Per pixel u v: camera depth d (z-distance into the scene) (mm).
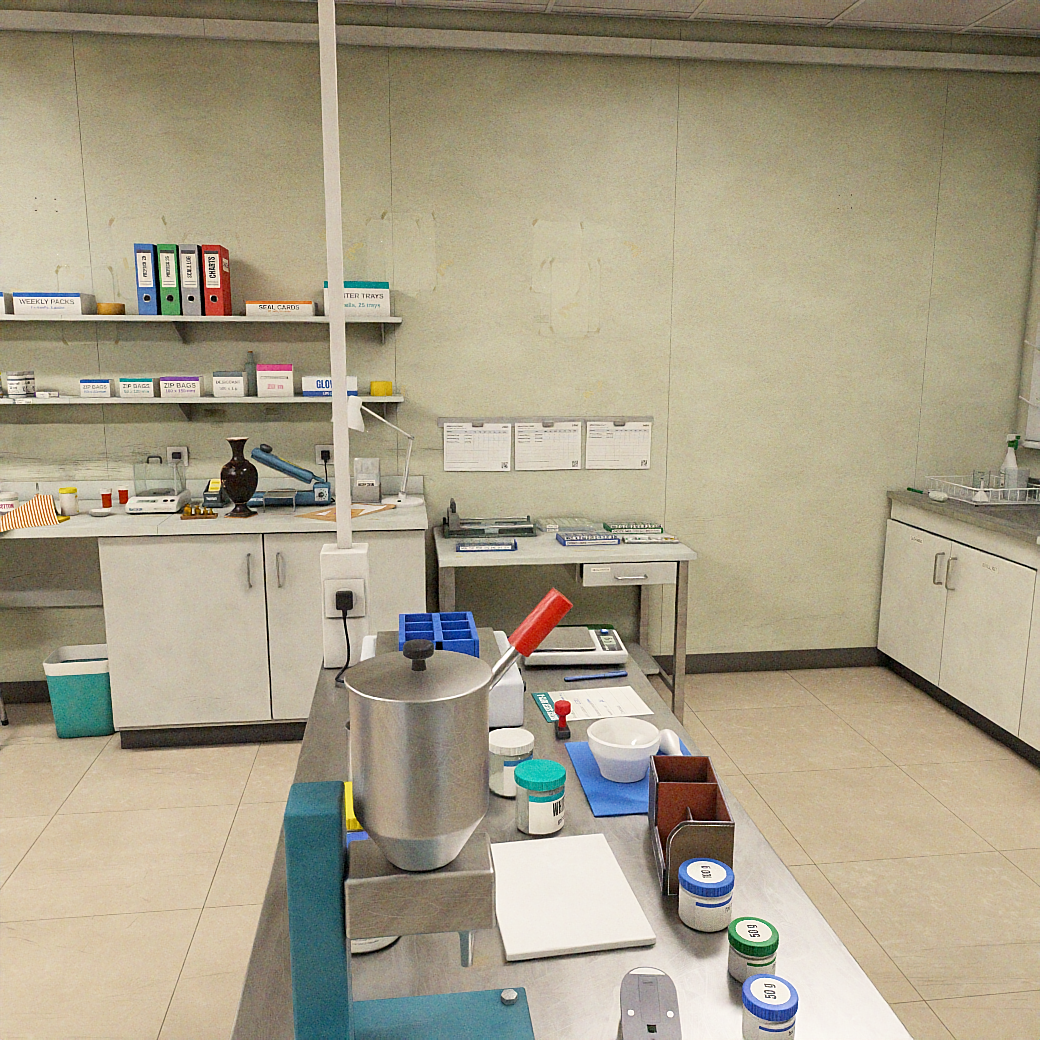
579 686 1922
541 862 1245
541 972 1045
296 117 3750
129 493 3930
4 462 3854
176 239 3778
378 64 3752
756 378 4200
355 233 3862
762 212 4063
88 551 3916
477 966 1055
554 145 3898
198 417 3920
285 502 3744
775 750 3595
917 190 4133
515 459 4120
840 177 4078
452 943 1095
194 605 3447
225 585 3448
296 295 3878
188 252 3574
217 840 2931
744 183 4029
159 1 3609
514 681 1670
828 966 1056
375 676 805
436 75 3788
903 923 2519
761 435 4253
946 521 3921
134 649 3449
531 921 1118
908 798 3216
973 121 4107
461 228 3913
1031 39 4072
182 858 2828
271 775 3375
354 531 3473
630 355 4106
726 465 4259
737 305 4126
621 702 1831
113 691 3469
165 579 3416
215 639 3481
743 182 4028
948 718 3908
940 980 2293
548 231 3961
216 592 3449
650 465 4212
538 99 3856
